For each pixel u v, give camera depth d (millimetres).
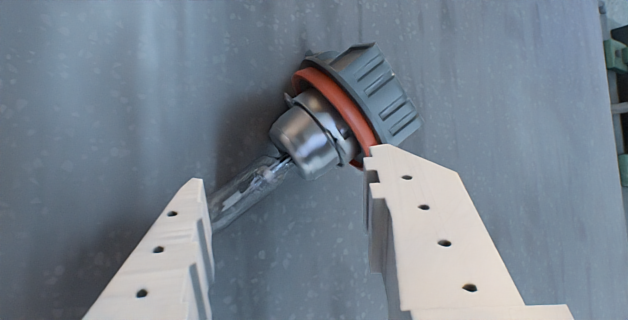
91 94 120
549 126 234
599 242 244
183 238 94
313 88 130
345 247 157
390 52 181
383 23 181
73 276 112
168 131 130
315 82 123
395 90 127
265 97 148
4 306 104
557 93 243
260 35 151
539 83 235
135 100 126
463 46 206
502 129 213
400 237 88
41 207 111
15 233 107
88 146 118
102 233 117
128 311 79
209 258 104
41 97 114
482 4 218
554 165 232
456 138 195
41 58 115
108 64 124
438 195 98
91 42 122
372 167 108
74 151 116
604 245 247
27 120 112
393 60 182
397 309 80
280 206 146
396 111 128
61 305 110
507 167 211
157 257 90
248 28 149
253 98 146
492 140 208
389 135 128
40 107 114
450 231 88
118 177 121
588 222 241
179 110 132
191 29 138
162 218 99
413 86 186
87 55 121
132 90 126
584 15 271
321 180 155
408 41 188
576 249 232
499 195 205
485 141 205
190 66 136
